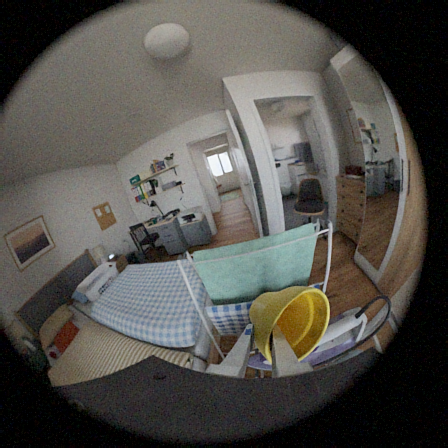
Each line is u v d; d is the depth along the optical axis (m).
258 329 0.103
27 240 0.708
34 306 0.481
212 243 2.578
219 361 0.649
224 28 0.285
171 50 0.407
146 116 1.438
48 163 0.953
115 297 0.887
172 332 0.525
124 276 1.163
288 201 3.090
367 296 0.400
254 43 0.423
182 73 0.810
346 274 0.759
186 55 0.568
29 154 0.525
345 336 0.086
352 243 0.993
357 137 0.656
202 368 0.416
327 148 1.068
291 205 2.809
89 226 1.841
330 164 1.127
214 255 0.464
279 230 1.572
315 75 0.633
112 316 0.666
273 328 0.093
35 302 0.522
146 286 0.963
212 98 1.478
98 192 2.156
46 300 0.689
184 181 2.599
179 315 0.625
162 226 2.396
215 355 0.543
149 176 2.418
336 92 0.579
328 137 0.966
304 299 0.123
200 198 2.668
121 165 2.705
